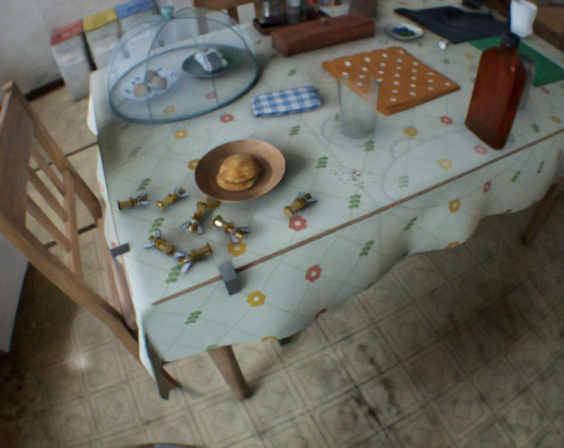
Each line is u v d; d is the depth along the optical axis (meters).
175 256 0.527
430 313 1.224
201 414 1.048
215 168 0.635
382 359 1.138
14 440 0.941
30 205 0.598
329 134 0.689
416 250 0.708
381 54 0.851
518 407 0.992
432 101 0.754
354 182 0.613
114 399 1.068
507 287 1.262
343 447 0.977
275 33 0.873
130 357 1.160
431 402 1.040
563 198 1.515
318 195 0.598
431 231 0.675
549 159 0.735
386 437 0.986
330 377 1.112
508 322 1.178
